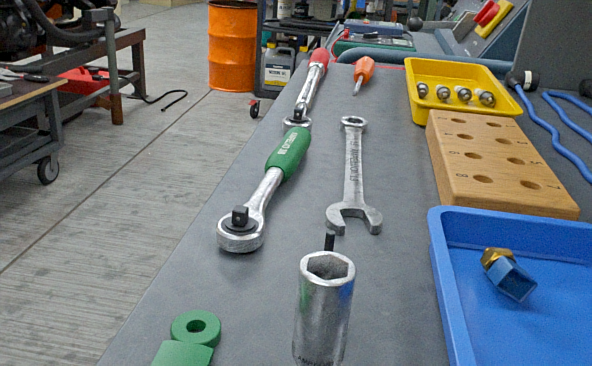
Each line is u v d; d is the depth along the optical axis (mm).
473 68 783
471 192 368
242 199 397
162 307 278
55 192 2112
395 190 430
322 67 728
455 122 514
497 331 274
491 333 272
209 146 2675
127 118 2975
